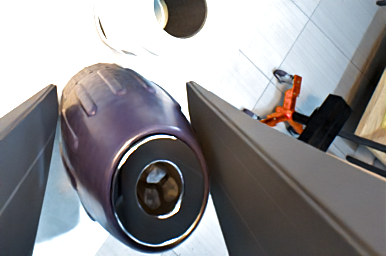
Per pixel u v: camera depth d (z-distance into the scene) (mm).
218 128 52
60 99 102
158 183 53
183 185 51
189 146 55
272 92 1150
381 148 916
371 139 997
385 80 1066
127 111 57
